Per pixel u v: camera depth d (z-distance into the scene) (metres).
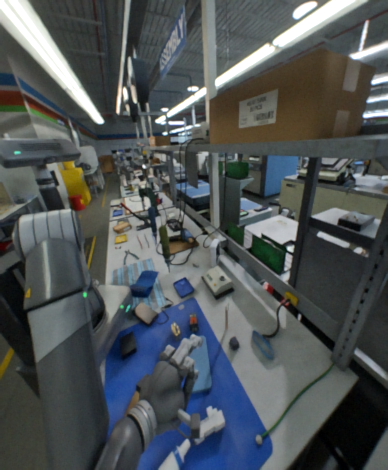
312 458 0.883
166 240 0.679
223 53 7.883
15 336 0.524
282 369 0.549
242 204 1.912
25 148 0.494
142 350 0.623
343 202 2.200
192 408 0.479
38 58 2.069
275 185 4.701
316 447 0.913
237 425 0.446
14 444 0.986
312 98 0.249
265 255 0.995
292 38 1.971
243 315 0.726
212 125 0.479
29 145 0.508
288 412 0.463
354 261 0.528
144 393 0.340
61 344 0.247
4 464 0.924
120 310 0.666
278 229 1.385
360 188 2.102
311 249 0.650
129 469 0.249
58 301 0.262
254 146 0.331
